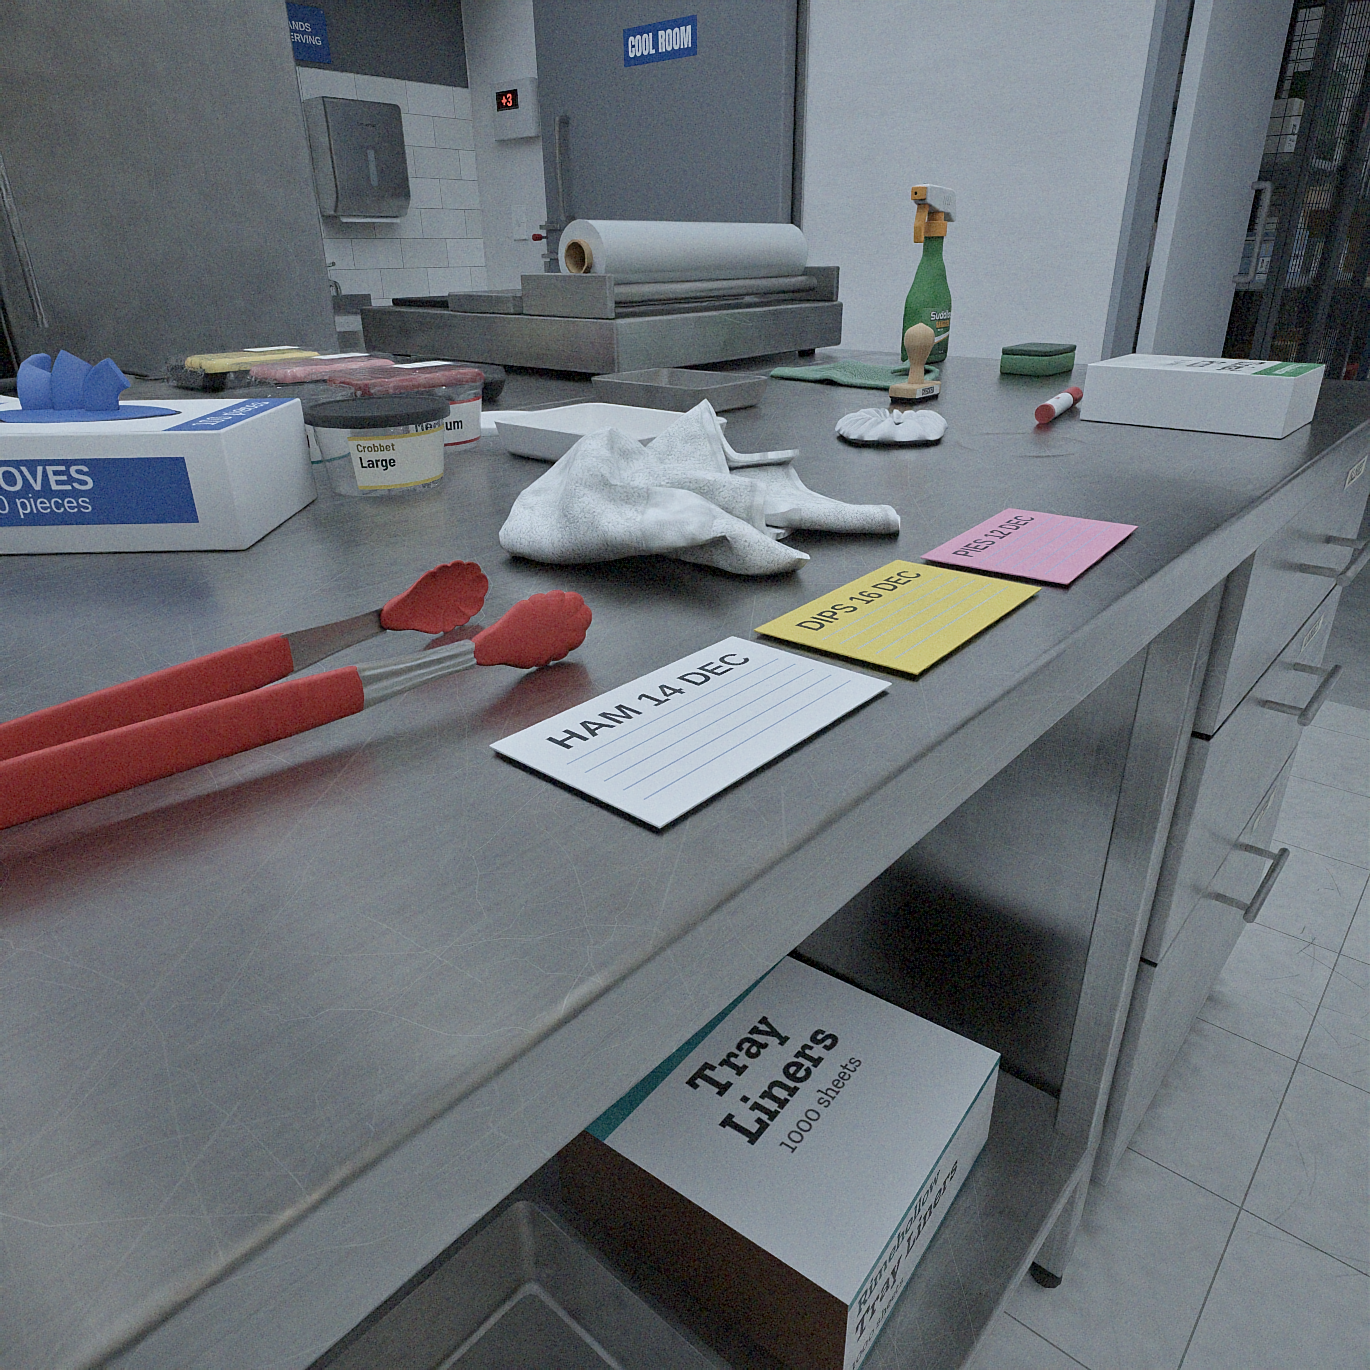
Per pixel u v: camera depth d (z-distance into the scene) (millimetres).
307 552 532
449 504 630
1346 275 4170
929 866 1044
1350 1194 1170
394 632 418
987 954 1031
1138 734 795
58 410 557
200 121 2290
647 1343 740
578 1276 784
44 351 2177
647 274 1245
